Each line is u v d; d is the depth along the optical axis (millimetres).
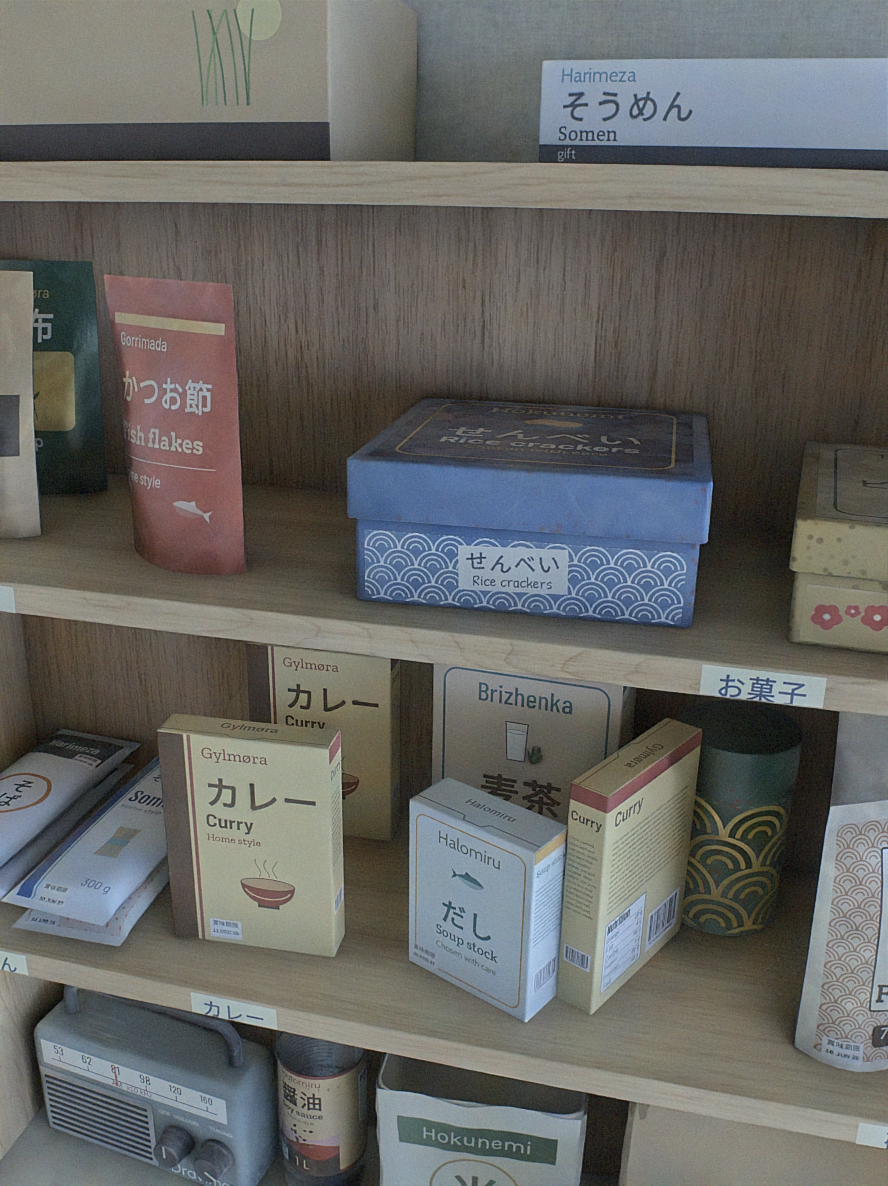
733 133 530
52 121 600
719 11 709
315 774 728
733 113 527
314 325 839
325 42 559
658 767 713
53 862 812
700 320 767
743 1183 817
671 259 759
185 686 978
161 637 968
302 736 736
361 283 819
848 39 696
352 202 542
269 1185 1028
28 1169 1037
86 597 659
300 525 791
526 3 737
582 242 770
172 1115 996
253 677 893
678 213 748
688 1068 681
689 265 757
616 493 593
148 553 706
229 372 645
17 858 851
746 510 803
